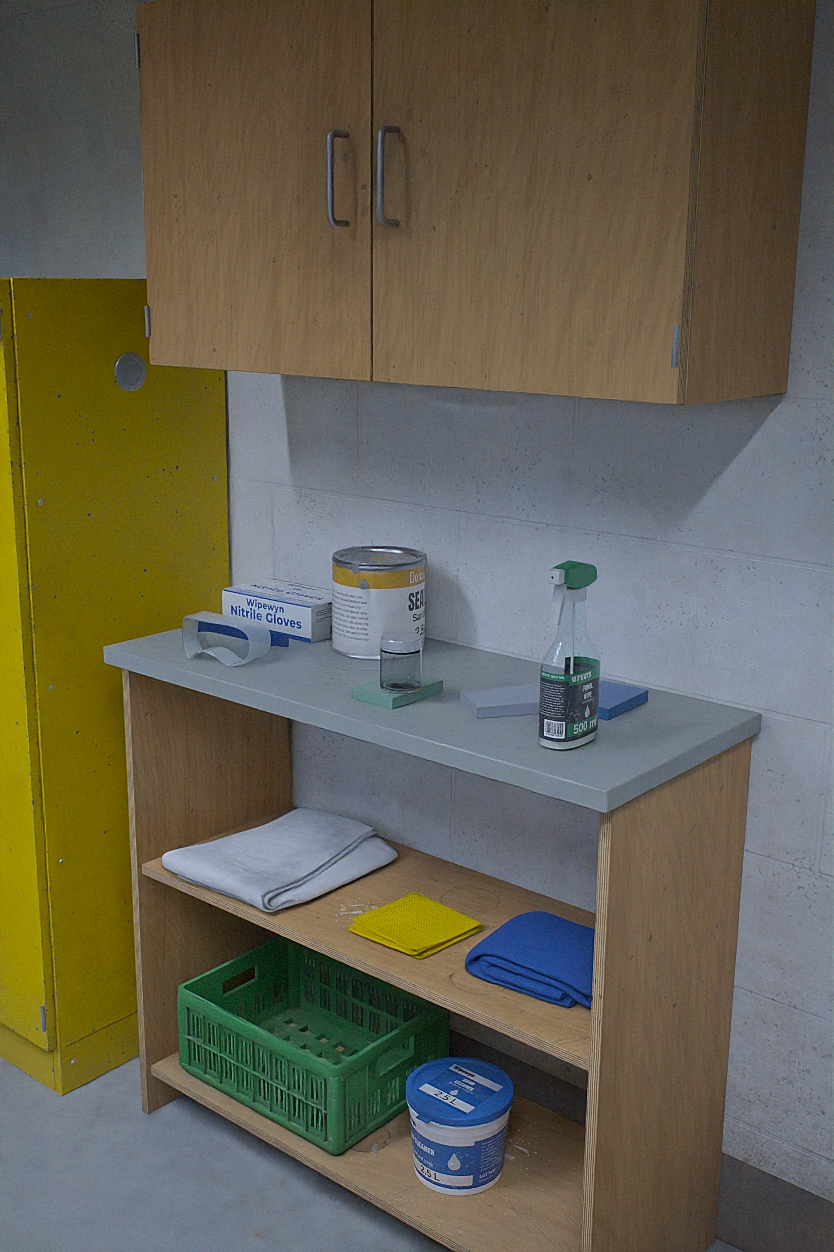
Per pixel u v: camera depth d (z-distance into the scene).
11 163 2.892
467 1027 2.482
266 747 2.588
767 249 1.746
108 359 2.364
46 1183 2.318
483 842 2.374
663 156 1.591
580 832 2.232
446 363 1.855
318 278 1.978
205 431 2.560
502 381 1.800
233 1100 2.391
